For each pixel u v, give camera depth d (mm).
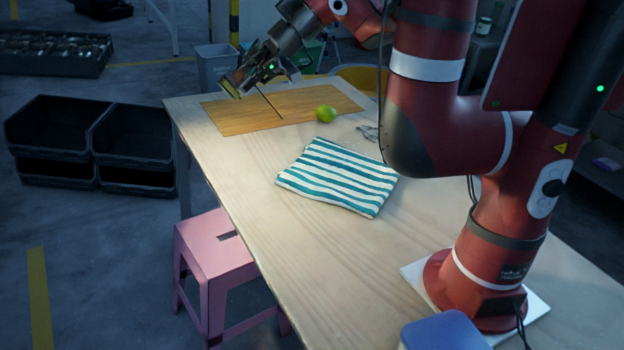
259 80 904
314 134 1305
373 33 872
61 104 2142
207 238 1297
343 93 1565
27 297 1566
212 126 1276
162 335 1505
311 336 743
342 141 1290
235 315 1603
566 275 935
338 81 1653
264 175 1107
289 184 1065
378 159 1231
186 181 1547
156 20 4196
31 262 1694
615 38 519
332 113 1343
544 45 560
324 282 843
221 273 1195
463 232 784
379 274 876
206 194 2150
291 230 952
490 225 721
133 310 1572
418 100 606
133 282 1672
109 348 1445
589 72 549
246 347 1503
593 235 2231
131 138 2184
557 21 543
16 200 1965
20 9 4018
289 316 774
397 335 764
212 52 2953
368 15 868
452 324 717
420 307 820
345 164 1162
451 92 611
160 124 2195
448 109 621
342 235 958
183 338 1504
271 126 1312
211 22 3342
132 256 1776
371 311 800
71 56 2929
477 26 2843
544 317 834
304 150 1218
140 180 2176
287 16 889
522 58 566
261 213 987
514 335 792
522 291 774
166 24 3510
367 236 964
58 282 1633
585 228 2271
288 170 1105
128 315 1553
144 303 1601
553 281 915
